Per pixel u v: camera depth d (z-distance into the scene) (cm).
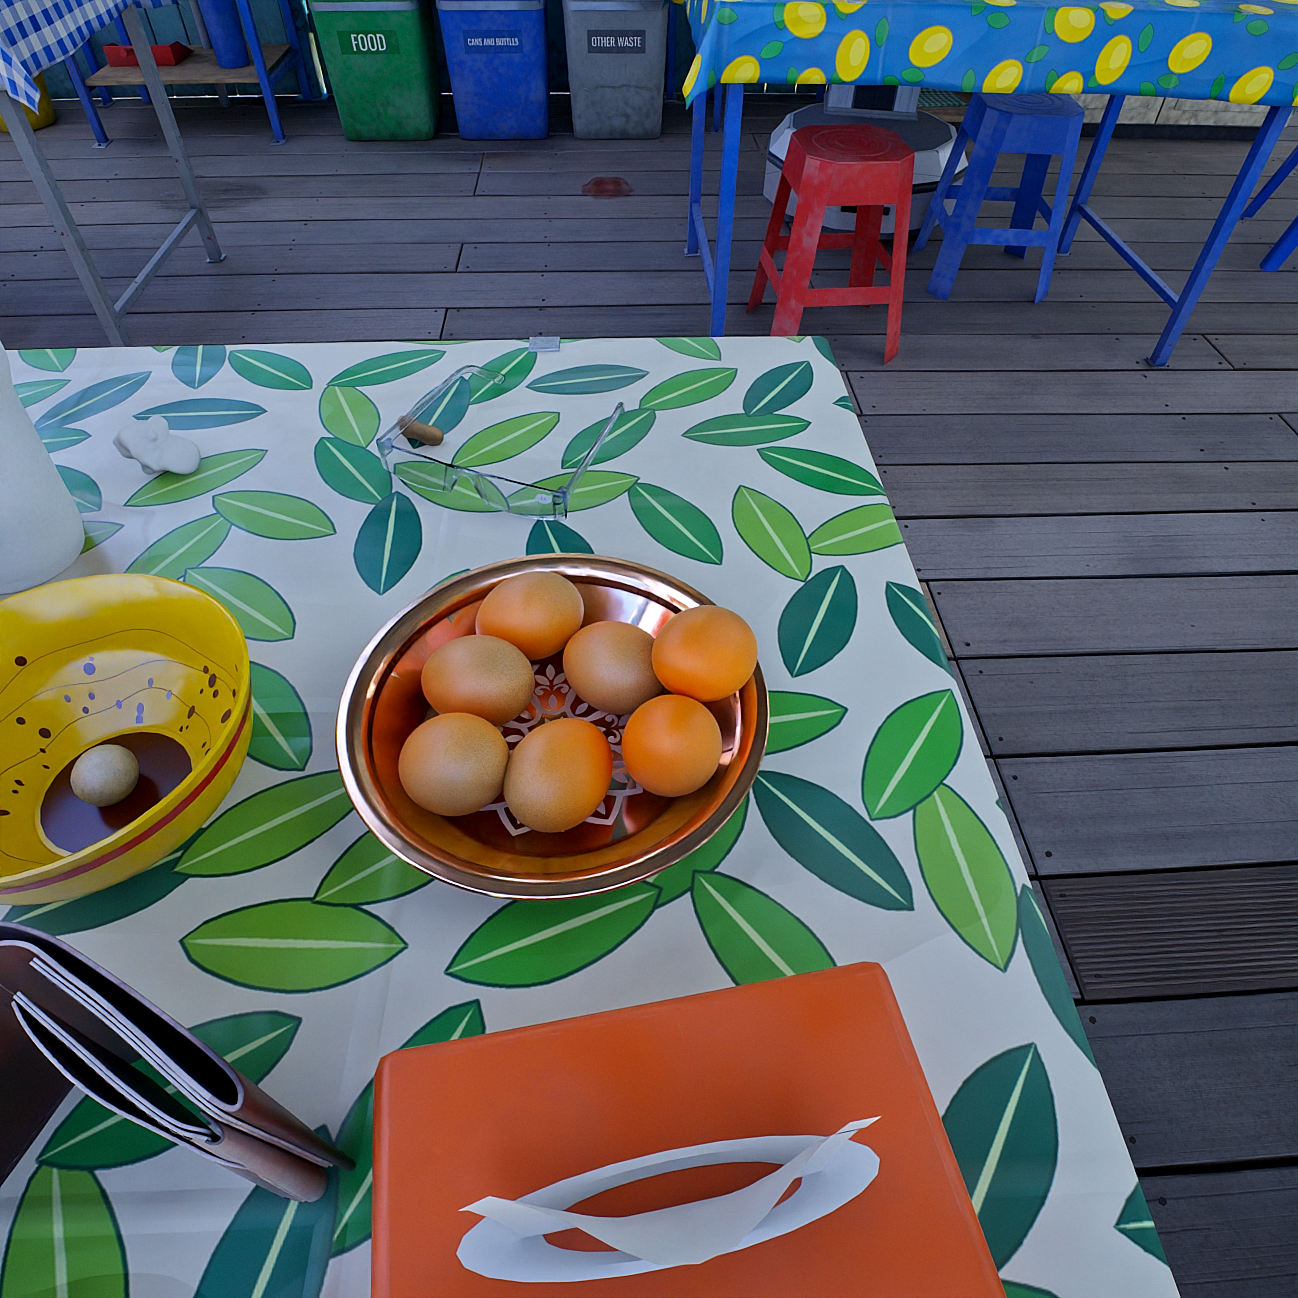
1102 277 242.4
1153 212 276.0
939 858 37.3
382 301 225.9
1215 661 143.9
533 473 55.4
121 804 37.6
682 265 242.6
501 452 56.9
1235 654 145.0
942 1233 21.7
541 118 306.1
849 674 44.3
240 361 64.3
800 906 35.7
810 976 26.3
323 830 37.7
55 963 23.4
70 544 48.1
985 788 39.7
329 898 35.6
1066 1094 30.9
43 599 38.2
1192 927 112.1
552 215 265.4
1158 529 167.1
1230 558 161.7
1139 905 114.1
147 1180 28.6
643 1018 25.3
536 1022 32.4
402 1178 22.4
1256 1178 92.6
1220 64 157.2
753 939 34.7
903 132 248.5
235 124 320.8
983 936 34.9
